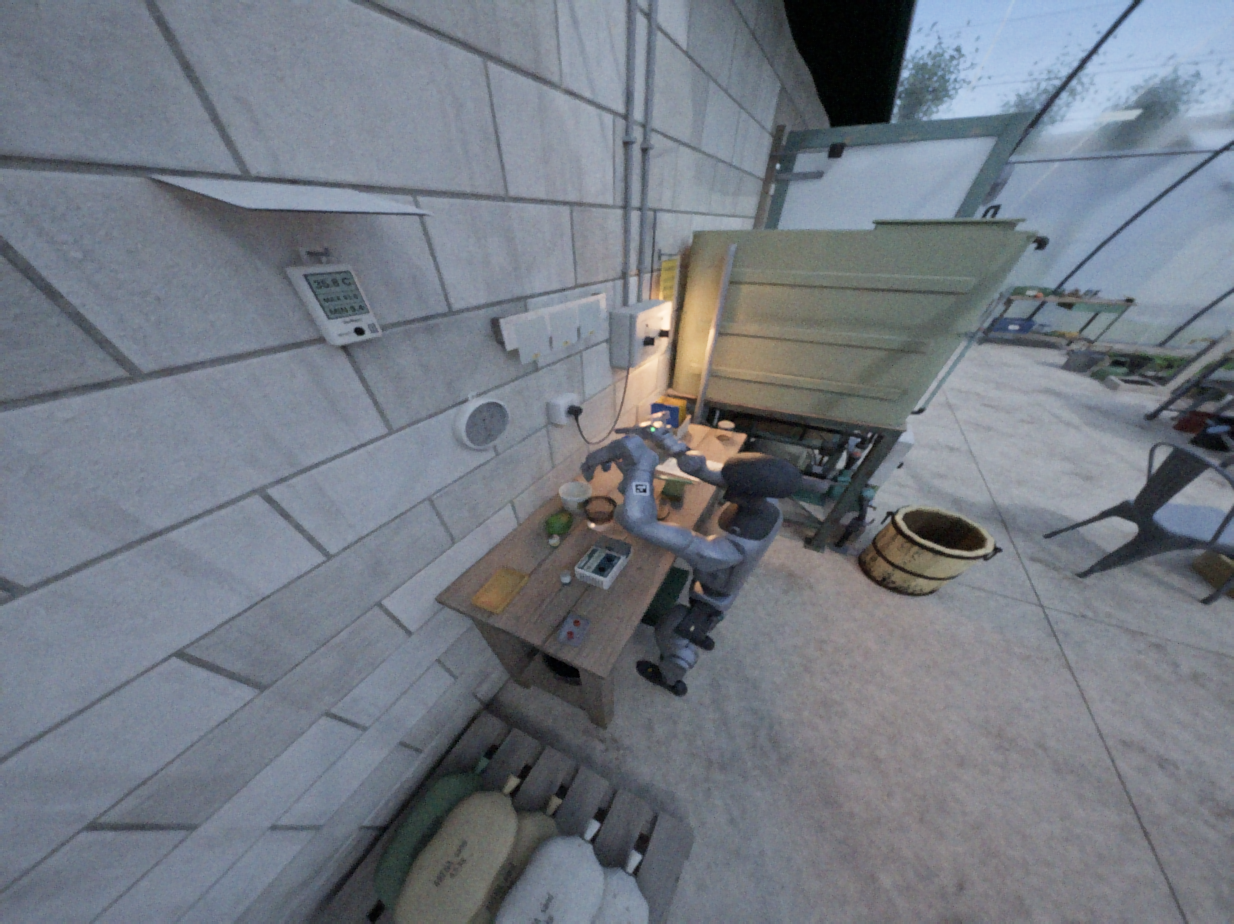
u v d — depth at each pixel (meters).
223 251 0.390
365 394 0.572
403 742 1.005
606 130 0.819
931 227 1.160
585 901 0.840
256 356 0.448
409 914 0.822
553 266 0.829
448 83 0.515
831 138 1.814
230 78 0.353
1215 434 2.877
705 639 1.545
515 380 0.865
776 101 1.712
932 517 1.769
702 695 1.400
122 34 0.299
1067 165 4.051
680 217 1.289
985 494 2.449
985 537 1.586
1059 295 5.117
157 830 0.544
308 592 0.609
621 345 1.162
